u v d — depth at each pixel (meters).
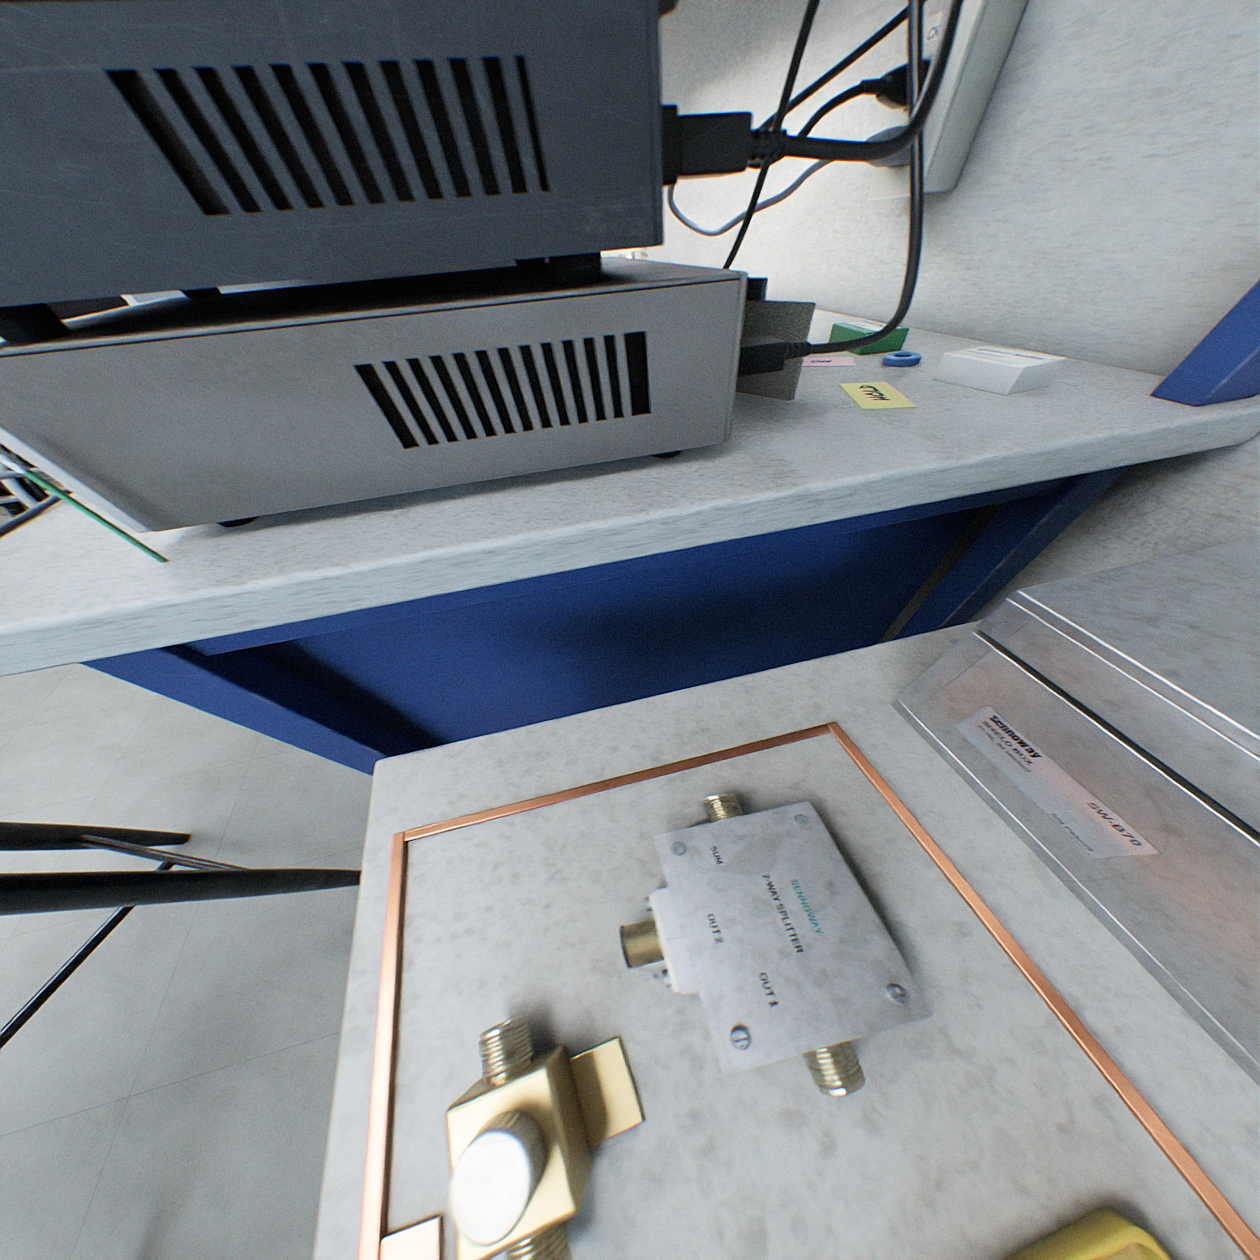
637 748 0.236
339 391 0.178
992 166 0.370
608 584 0.359
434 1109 0.143
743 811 0.208
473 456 0.215
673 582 0.379
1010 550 0.396
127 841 0.752
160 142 0.121
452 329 0.170
